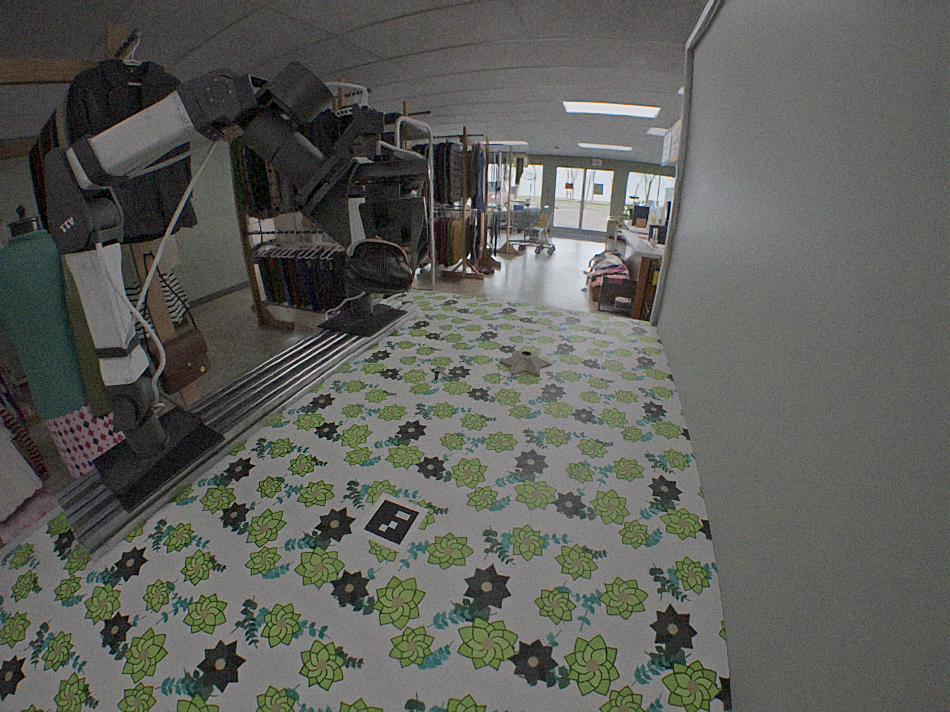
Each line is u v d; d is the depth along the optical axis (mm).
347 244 445
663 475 491
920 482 108
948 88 80
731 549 316
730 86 470
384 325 907
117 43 656
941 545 80
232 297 4150
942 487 92
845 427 191
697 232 701
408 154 520
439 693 229
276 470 476
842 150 203
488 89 3116
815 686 118
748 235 427
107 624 197
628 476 494
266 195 2252
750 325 402
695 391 591
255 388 614
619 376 776
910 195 132
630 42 1709
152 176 908
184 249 3493
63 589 204
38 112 1167
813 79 227
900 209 143
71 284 625
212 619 252
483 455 542
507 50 2075
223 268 4141
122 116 712
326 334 873
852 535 151
